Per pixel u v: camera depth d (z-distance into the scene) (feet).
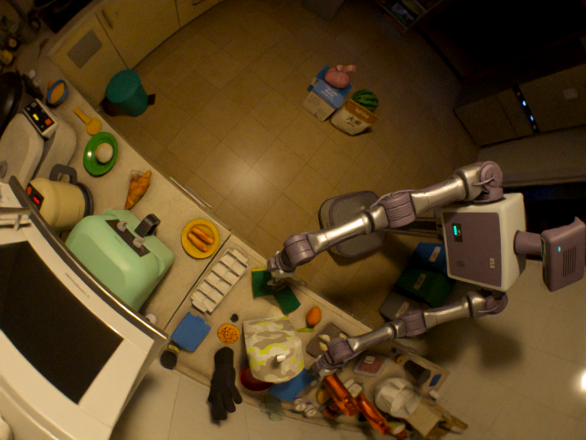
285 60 5.628
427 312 2.463
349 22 6.323
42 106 1.302
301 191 5.799
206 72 4.950
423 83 7.323
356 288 6.325
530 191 8.729
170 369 2.188
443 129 7.586
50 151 1.455
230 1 5.014
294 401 2.778
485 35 9.893
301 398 2.844
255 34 5.326
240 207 5.316
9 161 1.045
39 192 1.185
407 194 2.061
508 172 6.397
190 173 4.922
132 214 2.182
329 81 5.049
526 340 3.152
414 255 6.870
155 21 3.394
